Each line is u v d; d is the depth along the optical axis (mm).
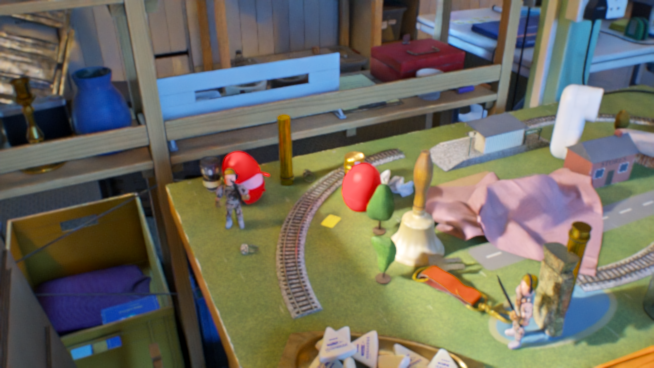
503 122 1049
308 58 1200
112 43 3179
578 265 649
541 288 650
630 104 1280
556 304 626
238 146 1150
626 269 755
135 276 1814
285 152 927
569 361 622
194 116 1085
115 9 938
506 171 1004
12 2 873
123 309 1544
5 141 1165
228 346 673
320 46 3763
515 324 642
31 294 979
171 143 1126
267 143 1176
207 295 756
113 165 1070
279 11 3527
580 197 908
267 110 1142
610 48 1597
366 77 1486
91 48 3143
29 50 2807
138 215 1824
